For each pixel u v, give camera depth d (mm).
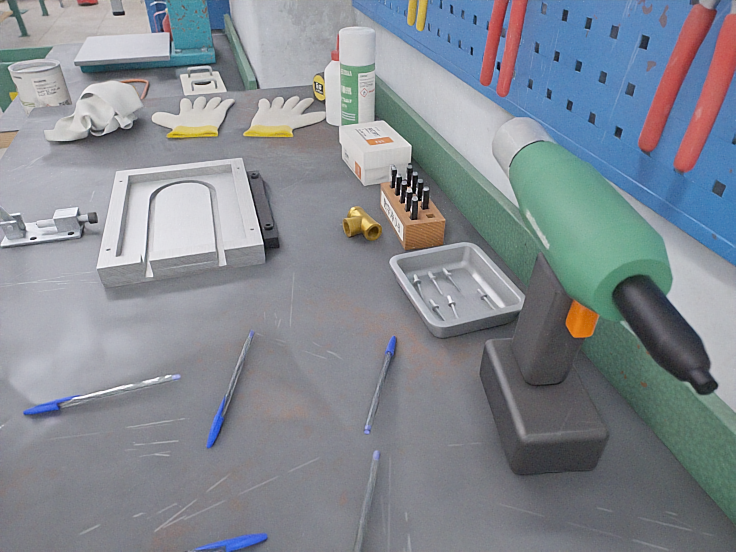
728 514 420
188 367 552
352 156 903
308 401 516
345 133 915
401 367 552
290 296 647
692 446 444
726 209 386
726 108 374
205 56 1690
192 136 1056
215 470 455
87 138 1049
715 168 390
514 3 520
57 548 401
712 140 388
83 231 768
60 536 408
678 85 362
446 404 513
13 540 406
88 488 441
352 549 401
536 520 419
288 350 572
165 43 1722
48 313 621
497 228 710
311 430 488
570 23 516
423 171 931
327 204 834
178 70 1650
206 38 1716
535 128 501
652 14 421
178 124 1084
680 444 457
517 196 430
